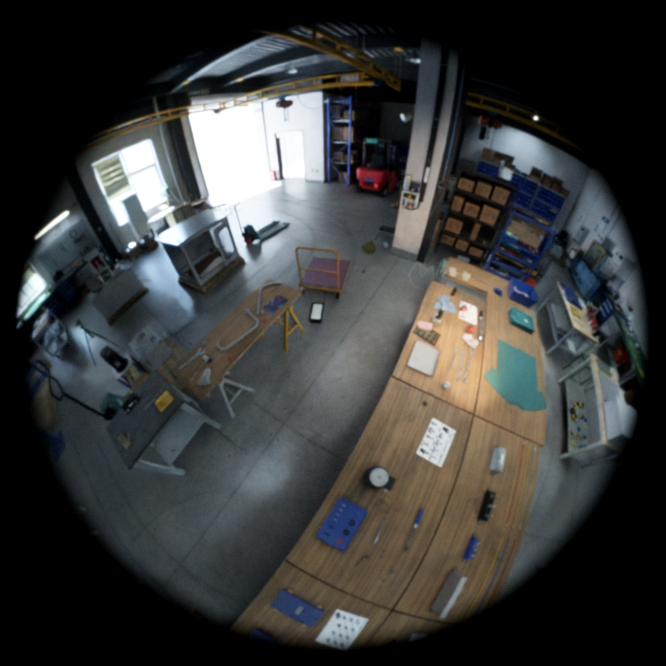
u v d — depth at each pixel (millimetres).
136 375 2368
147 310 3363
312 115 5980
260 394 2426
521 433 1278
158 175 4865
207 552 1295
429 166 2663
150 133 3642
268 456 1989
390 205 6432
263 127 7039
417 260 4176
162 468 1459
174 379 2371
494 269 3947
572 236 5160
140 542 1169
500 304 2205
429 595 668
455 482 1134
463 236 3843
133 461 1122
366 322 3122
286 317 2455
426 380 1621
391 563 844
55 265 2971
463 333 1920
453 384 1590
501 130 4931
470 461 1206
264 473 1877
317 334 2984
